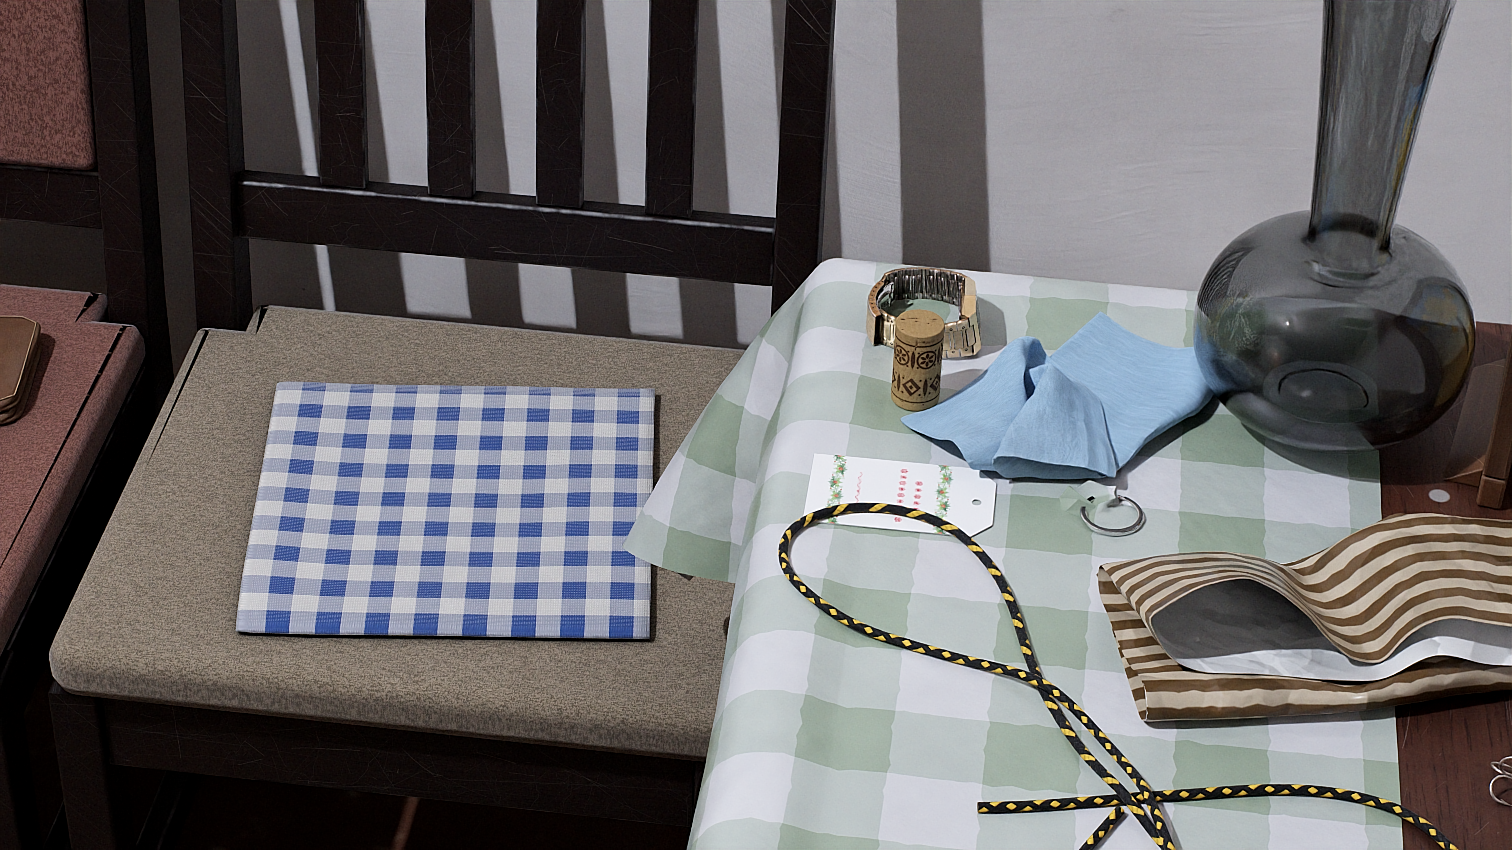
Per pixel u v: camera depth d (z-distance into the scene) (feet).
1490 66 6.837
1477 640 4.482
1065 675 4.517
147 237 7.057
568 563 6.412
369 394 6.860
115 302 7.119
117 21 6.762
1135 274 7.275
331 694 6.156
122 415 7.043
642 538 5.777
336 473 6.638
